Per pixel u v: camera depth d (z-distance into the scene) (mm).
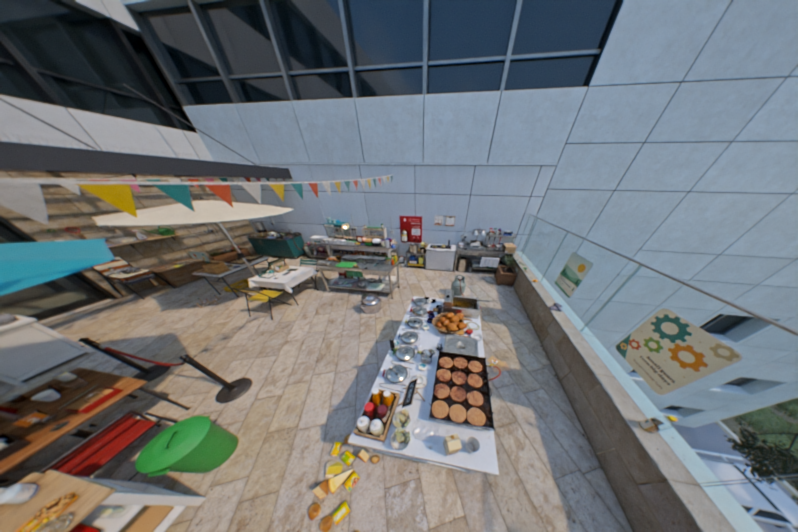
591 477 1566
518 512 1392
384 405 1257
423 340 2013
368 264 3744
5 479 1487
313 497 1442
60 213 3135
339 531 1304
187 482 1503
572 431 1859
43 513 874
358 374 2376
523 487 1508
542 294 3114
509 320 3377
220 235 5301
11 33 2730
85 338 1867
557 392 2209
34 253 1150
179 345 2747
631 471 1389
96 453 1380
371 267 3613
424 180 4426
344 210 5222
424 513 1381
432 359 1796
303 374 2364
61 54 3073
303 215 5528
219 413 1953
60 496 953
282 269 3677
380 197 4839
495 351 2742
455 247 5017
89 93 3340
